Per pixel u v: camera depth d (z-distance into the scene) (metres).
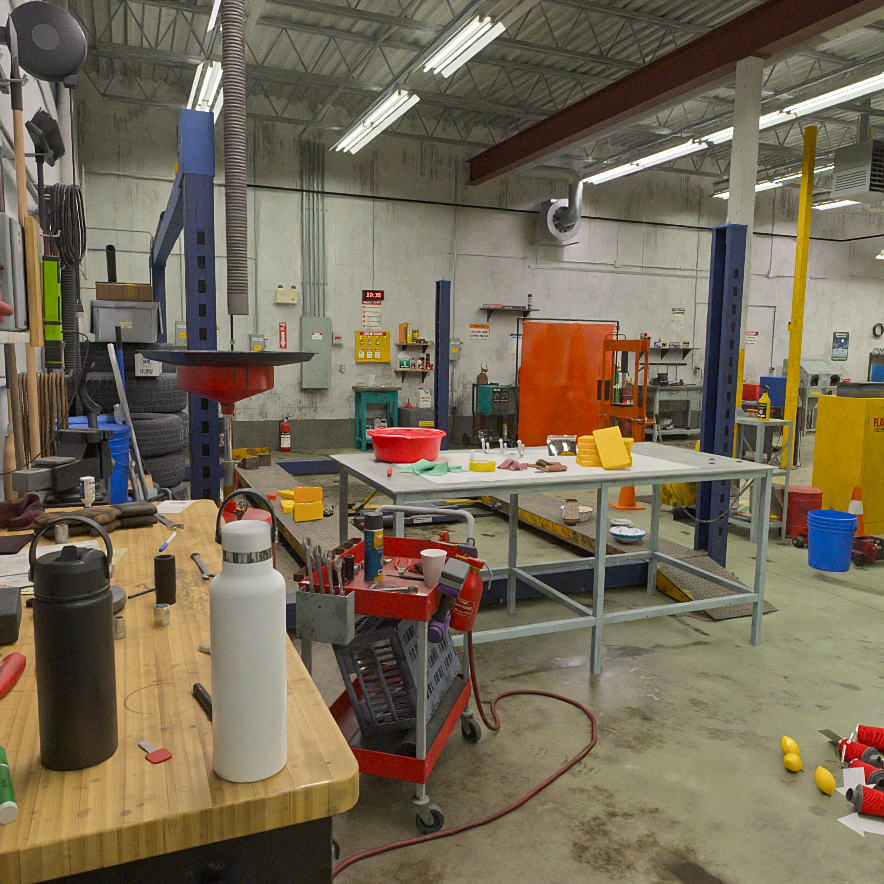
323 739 0.821
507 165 9.960
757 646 3.839
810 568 5.238
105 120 9.301
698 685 3.382
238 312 3.399
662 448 4.371
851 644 3.885
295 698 0.915
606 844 2.287
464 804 2.476
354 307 10.780
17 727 0.837
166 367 5.899
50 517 1.630
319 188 10.343
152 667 0.996
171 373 5.427
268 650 0.730
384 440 3.631
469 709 2.888
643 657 3.680
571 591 4.517
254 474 7.632
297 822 0.734
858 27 4.777
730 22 6.276
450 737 2.899
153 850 0.683
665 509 7.100
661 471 3.544
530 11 6.891
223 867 0.726
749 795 2.551
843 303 14.413
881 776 2.548
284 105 10.085
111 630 0.773
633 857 2.230
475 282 11.449
